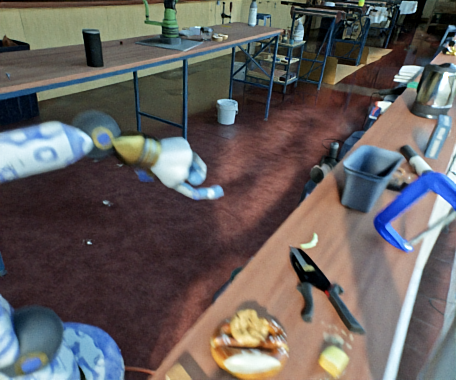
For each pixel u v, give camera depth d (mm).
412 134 1745
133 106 4961
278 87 6199
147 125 4442
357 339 765
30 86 2030
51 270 2344
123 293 2214
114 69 2451
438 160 1518
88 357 863
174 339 1973
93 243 2575
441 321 2034
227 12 7634
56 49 2695
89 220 2792
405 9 7696
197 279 2341
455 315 491
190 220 2867
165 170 655
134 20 5692
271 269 915
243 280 877
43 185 3164
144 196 3116
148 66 2710
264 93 5868
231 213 2983
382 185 1152
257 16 7869
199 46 3216
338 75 7024
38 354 659
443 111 1912
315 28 11931
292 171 3676
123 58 2654
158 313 2105
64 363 739
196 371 682
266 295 843
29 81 2041
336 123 4901
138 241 2618
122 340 1954
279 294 848
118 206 2968
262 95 5773
